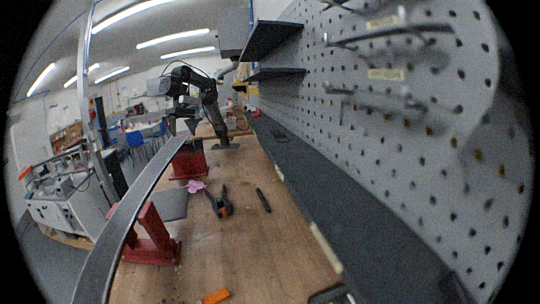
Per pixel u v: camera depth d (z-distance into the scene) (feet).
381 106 0.679
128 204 0.899
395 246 0.476
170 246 1.043
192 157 2.293
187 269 1.004
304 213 0.748
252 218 1.584
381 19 0.480
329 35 0.918
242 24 3.416
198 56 15.333
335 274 0.957
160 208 1.653
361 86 0.785
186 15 5.490
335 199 0.810
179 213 1.606
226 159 2.909
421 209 0.488
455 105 0.293
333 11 0.779
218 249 1.224
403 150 0.631
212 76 16.912
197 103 1.835
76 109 8.431
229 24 3.337
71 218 2.046
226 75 11.715
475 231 0.207
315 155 1.334
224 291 0.844
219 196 1.923
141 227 1.336
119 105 14.419
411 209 0.545
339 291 0.796
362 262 0.455
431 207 0.435
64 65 2.908
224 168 2.593
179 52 11.682
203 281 0.928
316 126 1.388
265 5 2.271
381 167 0.739
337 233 0.604
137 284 0.747
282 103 2.181
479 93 0.172
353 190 0.866
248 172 2.455
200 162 2.355
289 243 1.284
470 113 0.234
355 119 0.896
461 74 0.243
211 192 1.994
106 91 13.144
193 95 17.195
